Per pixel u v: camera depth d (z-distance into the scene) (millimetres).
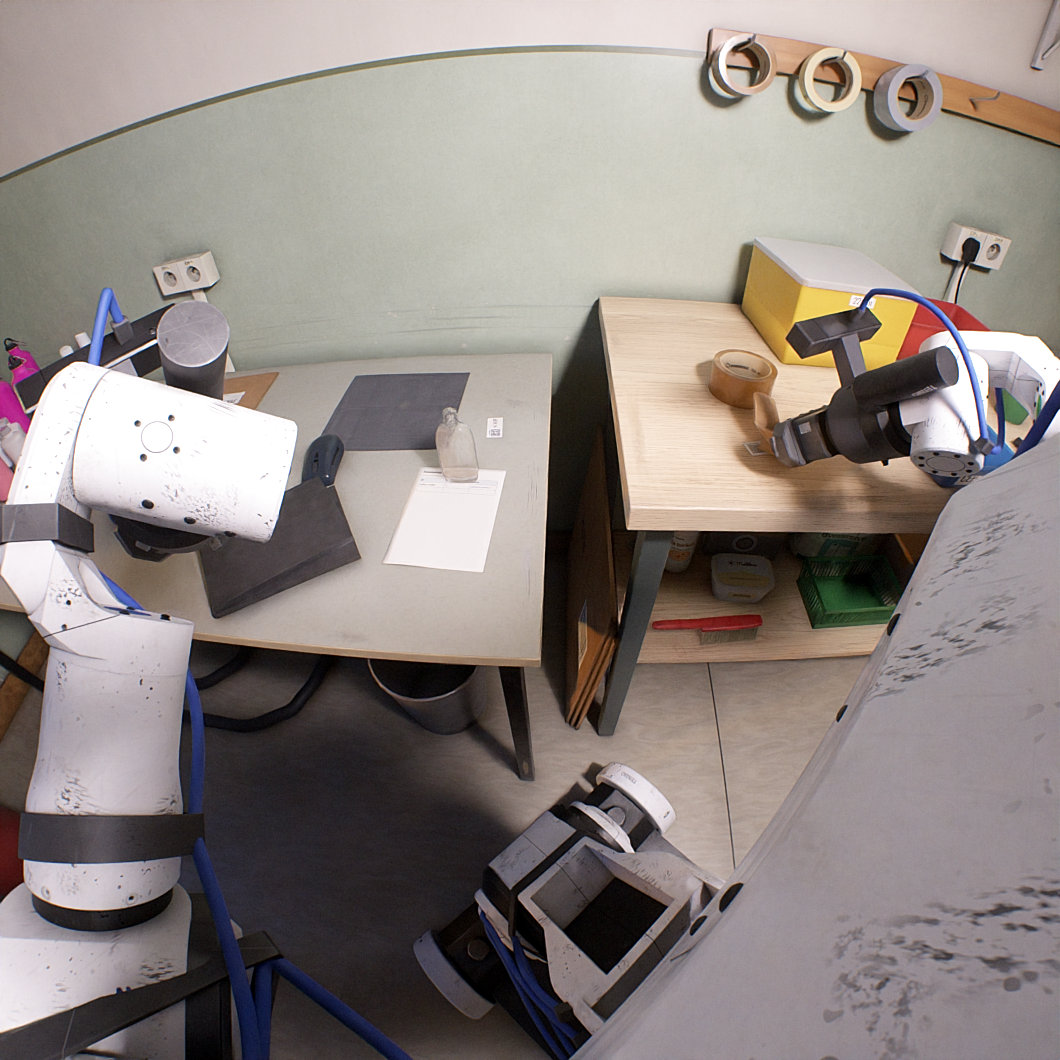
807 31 581
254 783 1108
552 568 1585
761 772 1109
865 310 425
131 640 165
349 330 1083
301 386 1051
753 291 873
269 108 712
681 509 559
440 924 900
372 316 1057
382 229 908
